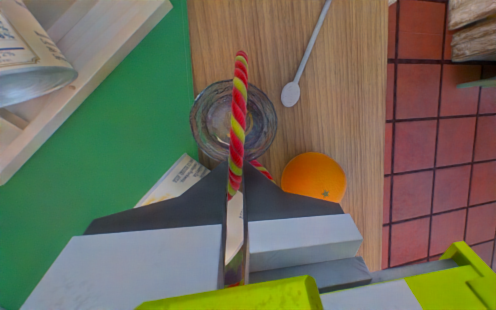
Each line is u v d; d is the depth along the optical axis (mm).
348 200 308
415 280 73
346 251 73
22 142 182
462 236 1722
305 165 226
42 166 203
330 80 271
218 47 231
